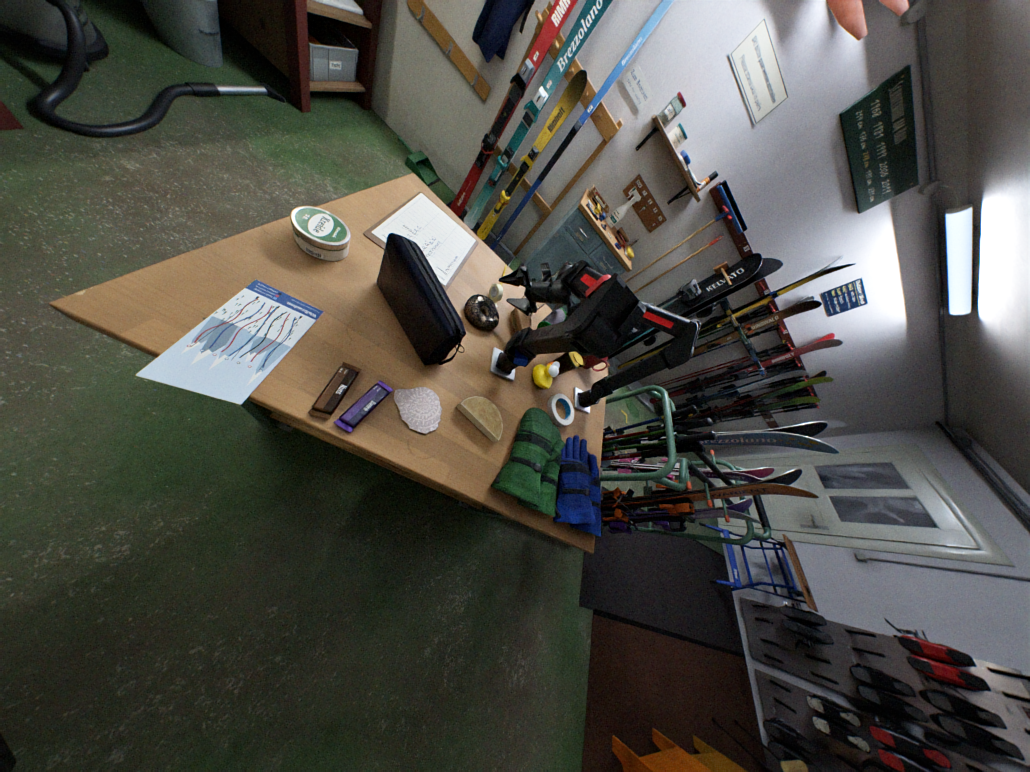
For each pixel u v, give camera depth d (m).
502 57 1.389
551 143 1.653
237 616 0.695
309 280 0.458
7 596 0.517
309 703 0.722
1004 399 1.708
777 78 1.210
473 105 1.614
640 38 1.216
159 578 0.638
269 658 0.705
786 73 1.193
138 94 0.946
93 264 0.740
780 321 2.092
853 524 2.482
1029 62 0.848
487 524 1.258
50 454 0.600
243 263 0.402
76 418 0.638
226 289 0.378
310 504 0.869
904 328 1.884
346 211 0.557
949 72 1.051
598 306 0.359
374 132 1.711
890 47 1.064
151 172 0.895
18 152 0.718
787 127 1.319
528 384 0.751
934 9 0.967
